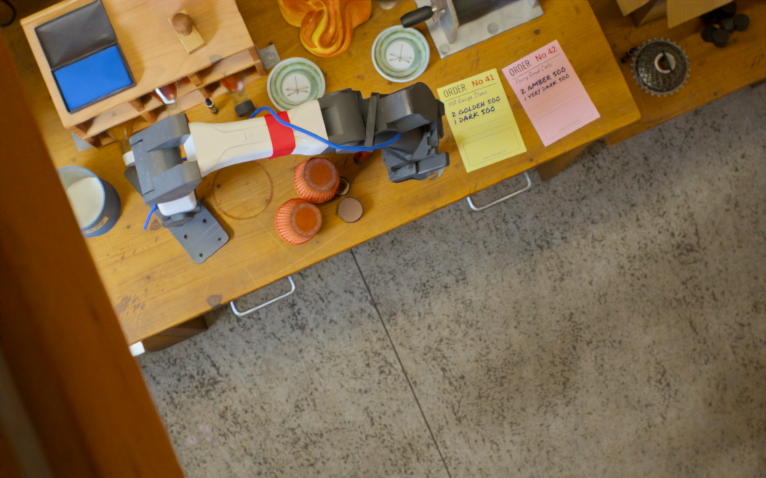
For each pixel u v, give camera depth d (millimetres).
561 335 2827
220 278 1942
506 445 2805
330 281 2841
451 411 2813
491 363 2822
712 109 2873
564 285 2837
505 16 1969
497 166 1956
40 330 402
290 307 2836
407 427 2810
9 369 398
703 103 2247
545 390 2816
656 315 2830
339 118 1576
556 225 2850
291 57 1973
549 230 2849
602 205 2854
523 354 2824
